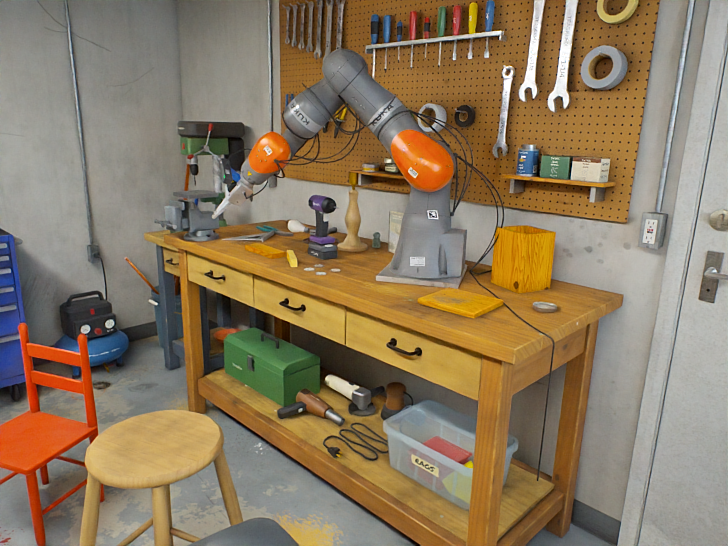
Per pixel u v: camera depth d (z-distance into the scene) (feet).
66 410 9.043
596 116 5.678
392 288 5.844
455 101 6.834
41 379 6.756
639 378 5.897
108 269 11.267
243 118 10.191
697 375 5.496
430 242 6.018
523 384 5.013
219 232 8.548
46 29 9.674
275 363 8.005
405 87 7.342
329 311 6.102
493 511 5.010
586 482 6.540
